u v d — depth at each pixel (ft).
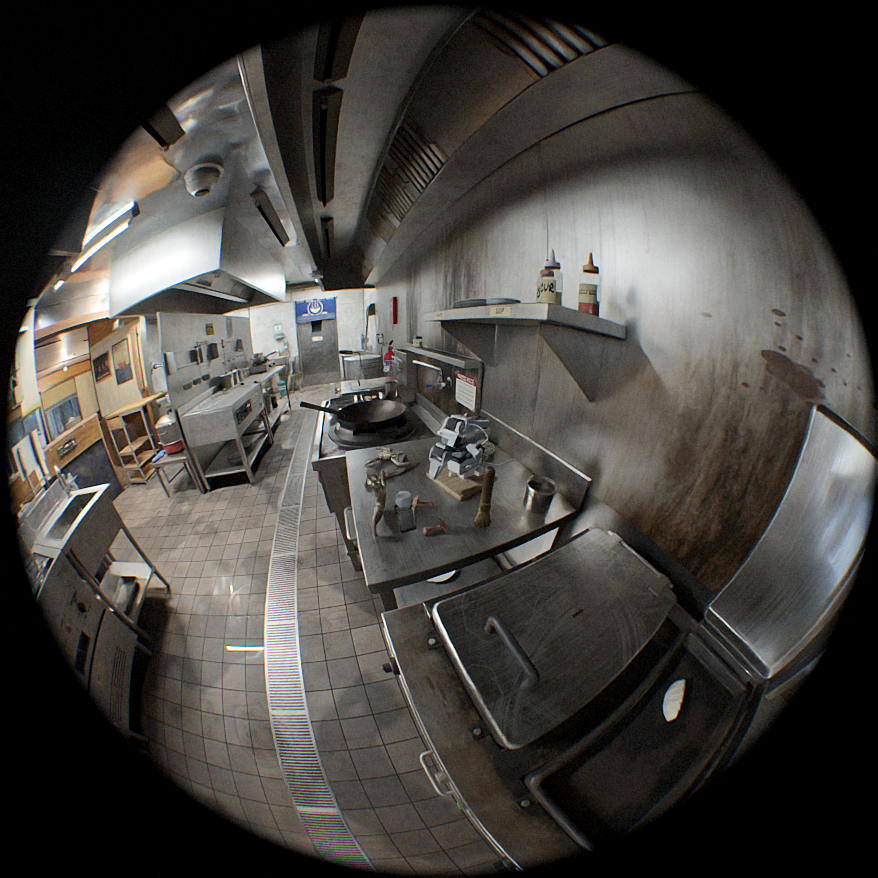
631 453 1.553
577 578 1.117
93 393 6.265
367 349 16.003
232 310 9.525
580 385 1.664
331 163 2.574
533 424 2.623
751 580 0.430
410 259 5.503
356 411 4.377
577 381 1.634
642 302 1.197
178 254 2.576
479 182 2.289
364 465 2.666
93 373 3.332
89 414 5.897
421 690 0.749
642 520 1.472
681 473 1.155
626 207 0.946
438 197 2.820
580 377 1.631
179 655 1.440
